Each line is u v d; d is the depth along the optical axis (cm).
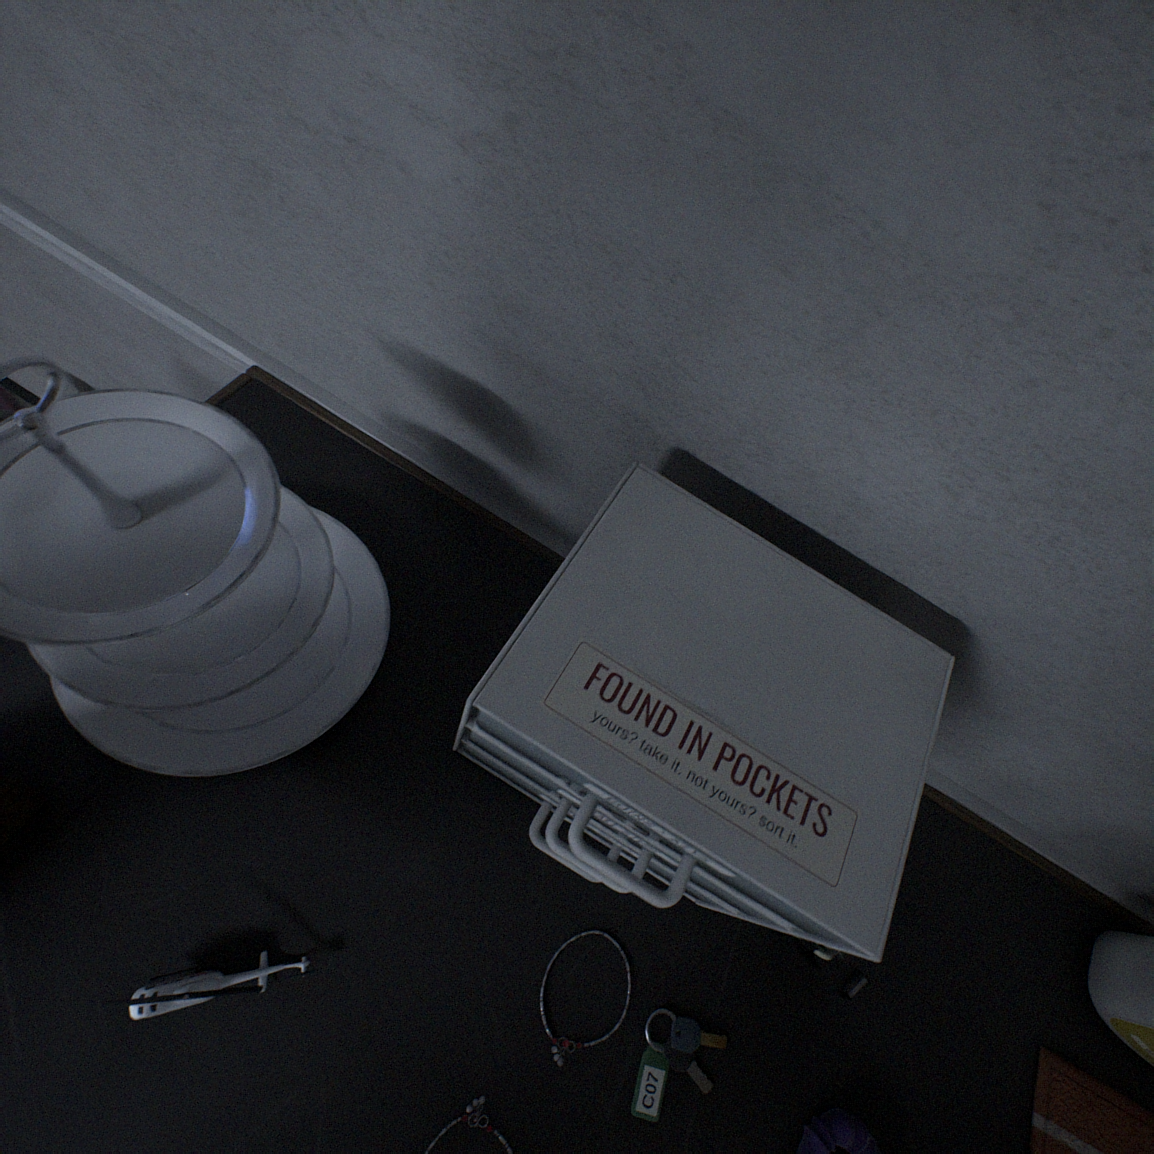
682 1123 47.0
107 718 47.2
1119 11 19.5
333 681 52.5
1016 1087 54.0
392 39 32.2
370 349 56.4
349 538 58.0
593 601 36.4
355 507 62.1
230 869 46.9
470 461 63.5
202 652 41.6
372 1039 44.7
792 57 24.5
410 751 53.6
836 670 38.5
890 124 24.6
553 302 40.9
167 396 36.4
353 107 36.7
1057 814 60.2
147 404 36.1
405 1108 43.5
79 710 46.9
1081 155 22.5
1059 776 54.8
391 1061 44.4
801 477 42.1
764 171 28.2
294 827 49.1
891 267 28.7
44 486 33.5
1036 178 23.7
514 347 46.3
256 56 37.3
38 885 43.8
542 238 37.3
